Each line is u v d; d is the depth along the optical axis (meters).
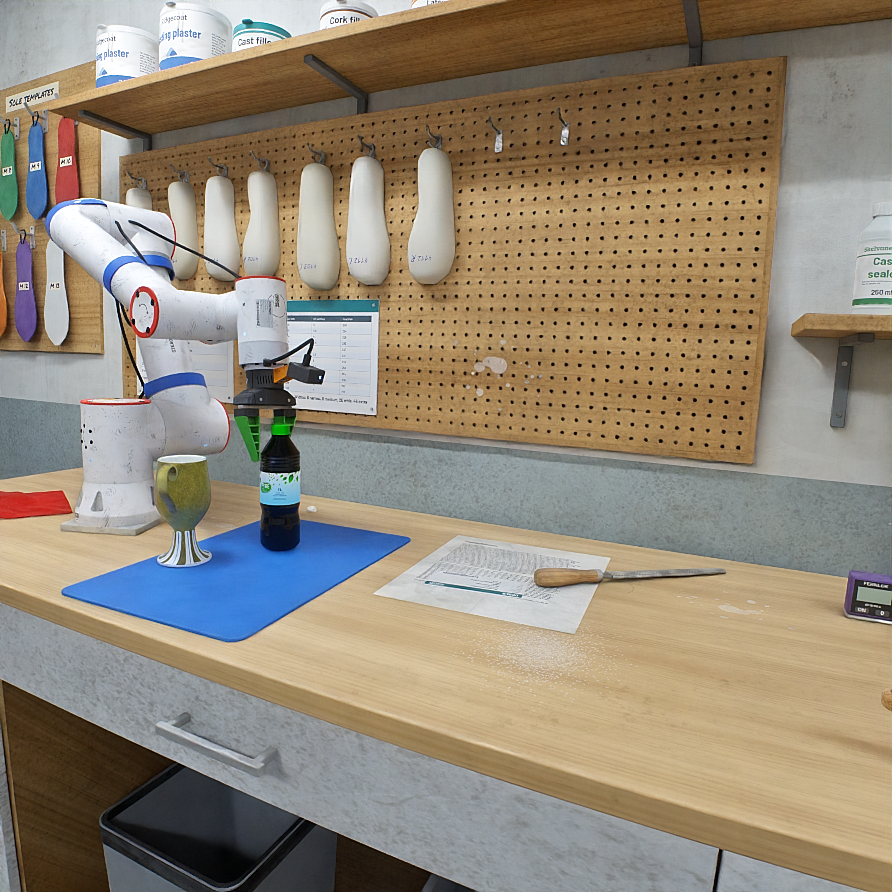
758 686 0.623
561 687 0.613
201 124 1.451
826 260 0.950
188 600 0.779
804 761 0.500
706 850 0.465
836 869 0.407
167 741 0.724
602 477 1.139
